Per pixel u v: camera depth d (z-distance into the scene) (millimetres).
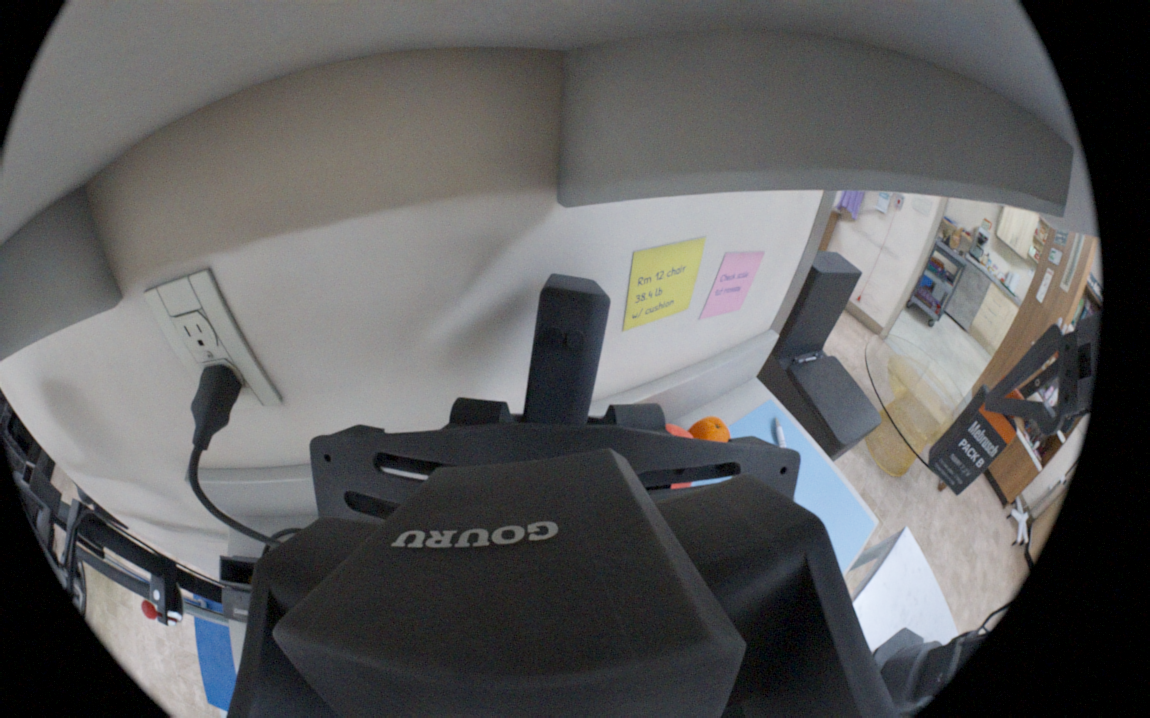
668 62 79
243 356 149
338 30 57
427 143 140
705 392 384
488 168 159
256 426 185
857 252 1890
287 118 105
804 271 364
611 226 207
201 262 115
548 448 73
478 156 153
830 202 304
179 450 158
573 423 136
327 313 166
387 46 94
